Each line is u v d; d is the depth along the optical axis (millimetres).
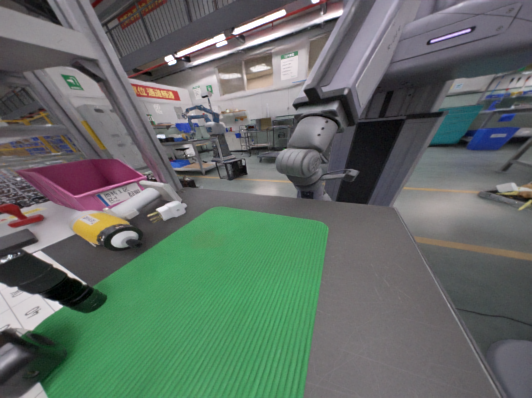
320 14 3246
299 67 3891
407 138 478
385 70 283
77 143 483
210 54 4459
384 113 489
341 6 3083
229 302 141
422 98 424
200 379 99
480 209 1255
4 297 172
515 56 227
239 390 93
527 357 489
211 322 128
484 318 612
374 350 106
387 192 594
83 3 240
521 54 220
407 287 143
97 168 498
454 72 291
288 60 3887
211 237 231
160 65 4662
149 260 199
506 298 667
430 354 102
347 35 251
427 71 268
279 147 4855
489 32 210
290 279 157
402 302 132
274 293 145
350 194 697
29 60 276
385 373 97
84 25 245
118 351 116
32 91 398
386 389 91
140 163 4134
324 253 184
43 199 1292
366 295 140
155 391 96
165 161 405
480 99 3081
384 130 504
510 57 229
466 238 991
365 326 119
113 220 230
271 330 119
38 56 254
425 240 1006
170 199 328
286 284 152
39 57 259
